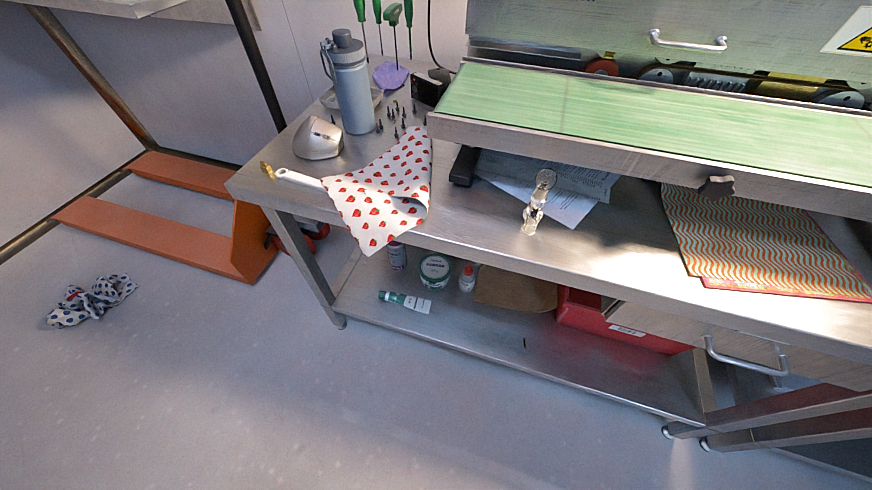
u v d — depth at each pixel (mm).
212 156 1763
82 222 1415
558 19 518
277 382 1076
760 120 473
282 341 1165
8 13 1250
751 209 552
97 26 1306
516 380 1082
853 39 433
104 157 1656
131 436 976
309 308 1248
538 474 920
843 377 508
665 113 485
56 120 1453
